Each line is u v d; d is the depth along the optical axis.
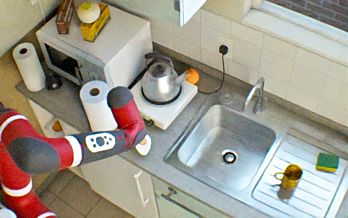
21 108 2.157
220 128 2.013
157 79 1.803
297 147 1.746
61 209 2.501
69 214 2.476
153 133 1.834
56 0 2.103
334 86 1.639
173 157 1.742
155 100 1.849
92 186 2.497
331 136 1.761
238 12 1.707
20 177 1.231
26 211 1.275
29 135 1.062
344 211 1.508
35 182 2.495
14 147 1.036
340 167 1.657
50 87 1.987
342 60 1.517
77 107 1.948
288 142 1.765
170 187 1.730
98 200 2.549
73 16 1.987
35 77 1.965
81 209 2.502
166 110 1.842
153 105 1.859
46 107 1.953
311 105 1.790
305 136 1.777
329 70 1.603
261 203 1.570
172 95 1.848
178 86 1.854
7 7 1.823
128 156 1.756
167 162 1.725
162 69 1.821
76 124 1.880
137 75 2.044
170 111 1.837
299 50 1.632
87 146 1.158
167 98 1.843
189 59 2.071
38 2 1.992
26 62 1.879
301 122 1.827
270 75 1.823
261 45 1.740
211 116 1.957
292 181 1.536
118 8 2.151
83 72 1.902
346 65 1.519
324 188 1.593
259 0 1.695
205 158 1.902
